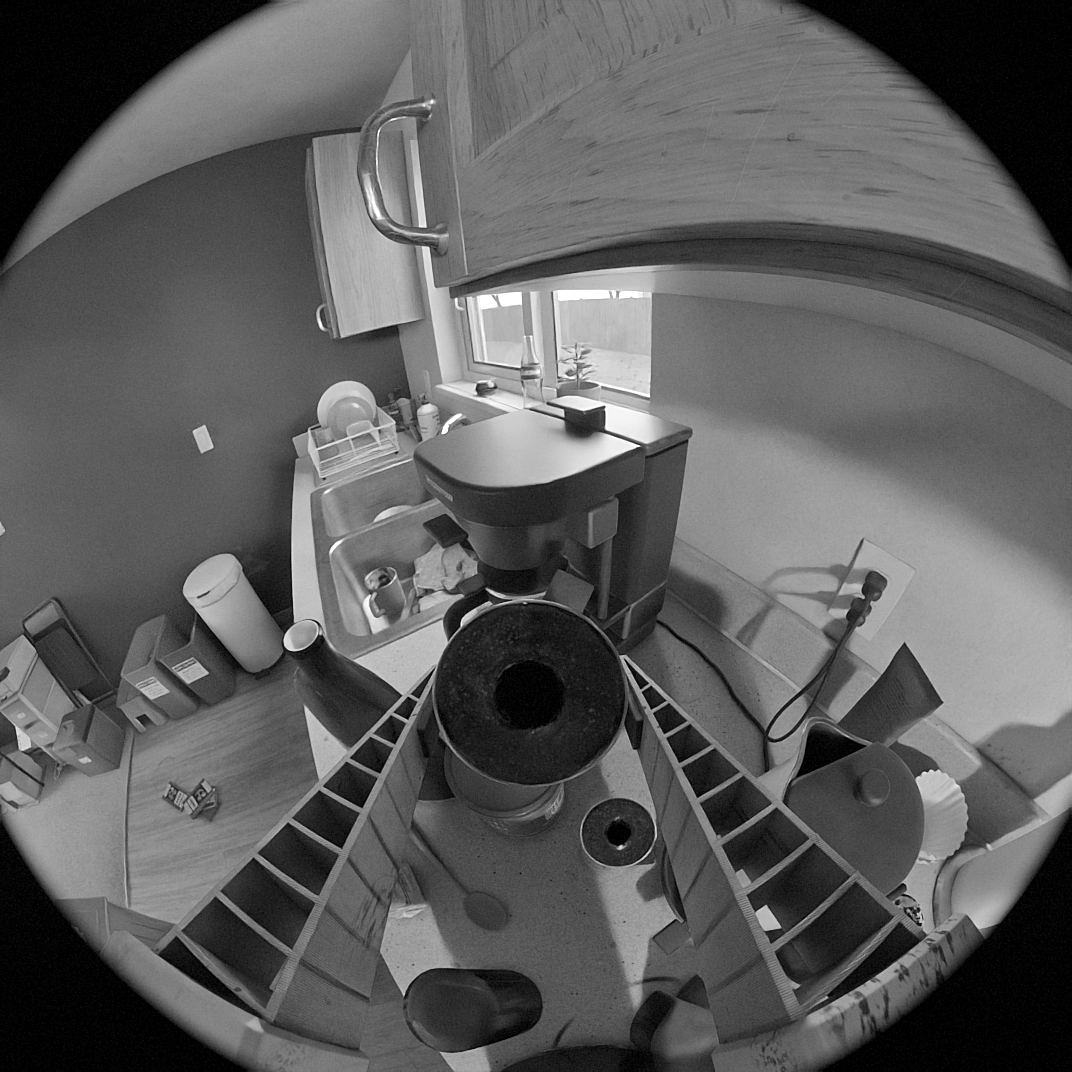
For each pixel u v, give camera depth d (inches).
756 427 14.76
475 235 5.52
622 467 11.92
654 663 19.29
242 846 32.24
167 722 47.60
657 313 16.55
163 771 38.66
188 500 49.61
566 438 13.28
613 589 17.55
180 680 49.47
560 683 3.56
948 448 7.39
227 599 51.05
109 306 25.13
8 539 22.29
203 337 39.48
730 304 12.96
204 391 43.85
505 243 4.95
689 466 19.36
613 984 6.83
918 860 5.67
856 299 3.34
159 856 25.34
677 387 17.78
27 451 22.35
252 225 34.42
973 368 5.48
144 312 30.32
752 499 16.50
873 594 10.67
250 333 44.31
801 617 15.67
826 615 14.47
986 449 6.00
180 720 48.68
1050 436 3.48
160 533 47.88
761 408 14.12
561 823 12.84
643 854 6.96
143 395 36.64
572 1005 6.24
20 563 25.50
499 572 15.67
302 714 53.48
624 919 9.09
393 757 2.58
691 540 21.37
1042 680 4.30
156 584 50.31
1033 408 3.84
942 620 8.92
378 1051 11.77
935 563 8.93
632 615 17.65
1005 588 6.13
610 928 8.85
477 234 5.46
